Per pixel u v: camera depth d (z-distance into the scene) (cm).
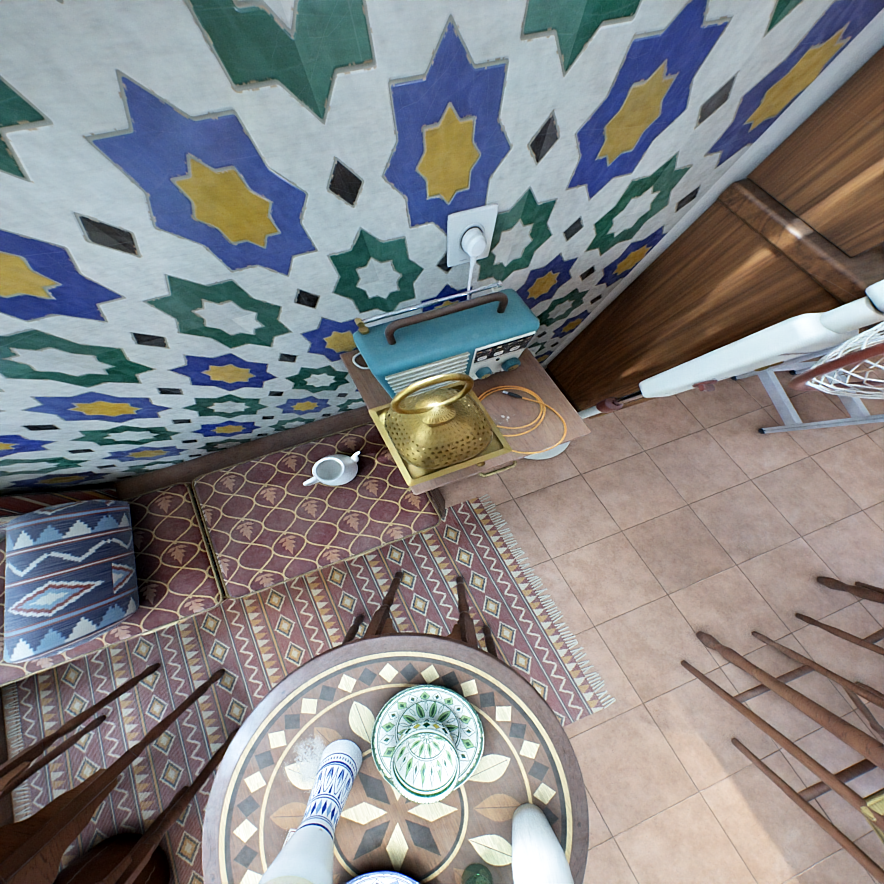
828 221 37.6
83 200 20.0
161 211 22.1
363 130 21.4
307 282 33.8
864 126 32.0
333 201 25.7
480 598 100.7
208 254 26.6
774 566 105.2
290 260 30.1
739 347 33.9
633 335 72.9
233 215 24.1
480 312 35.0
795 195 38.9
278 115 19.1
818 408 124.5
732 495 112.9
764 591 102.7
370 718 48.1
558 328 79.5
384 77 19.0
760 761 82.7
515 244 39.5
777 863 81.6
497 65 20.3
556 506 111.0
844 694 93.8
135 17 14.0
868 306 24.4
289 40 16.2
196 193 21.7
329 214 26.7
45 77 14.8
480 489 112.6
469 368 42.0
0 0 12.6
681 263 54.4
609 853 81.9
